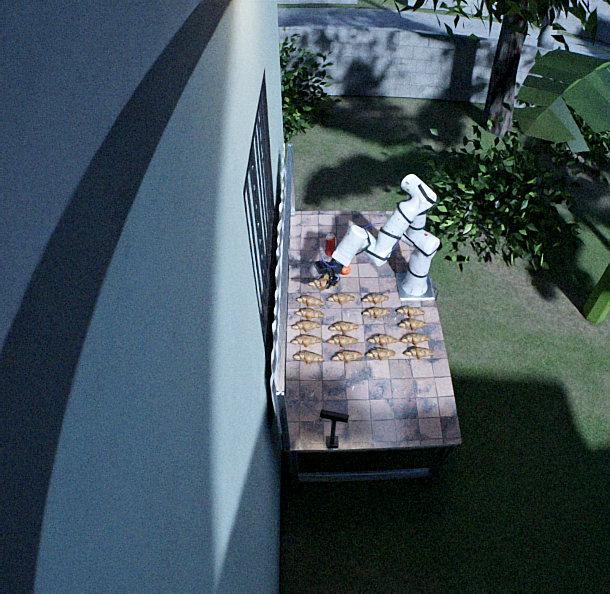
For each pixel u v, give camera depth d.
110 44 0.393
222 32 0.968
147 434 0.529
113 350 0.444
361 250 2.458
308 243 3.159
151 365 0.560
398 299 2.841
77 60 0.331
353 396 2.433
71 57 0.320
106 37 0.381
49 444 0.304
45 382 0.308
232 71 1.136
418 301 2.829
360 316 2.765
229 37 1.063
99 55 0.372
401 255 3.078
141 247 0.530
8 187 0.258
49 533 0.282
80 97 0.348
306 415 2.369
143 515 0.486
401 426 2.314
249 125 1.517
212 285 0.947
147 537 0.489
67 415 0.338
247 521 1.319
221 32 0.956
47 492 0.290
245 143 1.428
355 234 2.344
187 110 0.715
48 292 0.318
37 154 0.291
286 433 2.094
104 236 0.423
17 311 0.275
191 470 0.723
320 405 2.404
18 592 0.222
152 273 0.571
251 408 1.529
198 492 0.757
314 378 2.507
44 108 0.292
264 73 2.010
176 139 0.661
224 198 1.080
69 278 0.353
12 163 0.259
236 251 1.268
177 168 0.675
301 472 2.674
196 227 0.807
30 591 0.237
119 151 0.449
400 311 2.751
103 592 0.348
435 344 2.627
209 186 0.910
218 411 0.975
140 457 0.499
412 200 2.267
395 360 2.567
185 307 0.733
